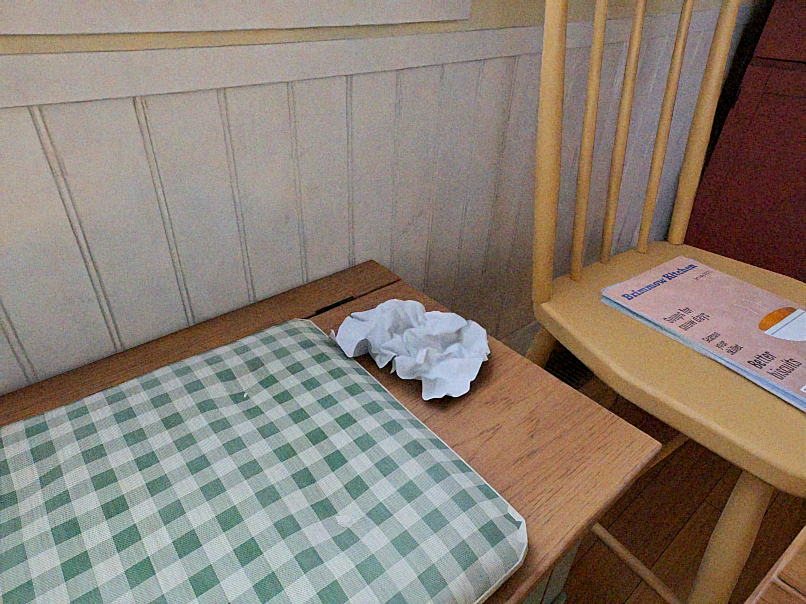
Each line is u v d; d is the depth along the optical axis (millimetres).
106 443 427
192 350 597
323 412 466
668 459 1077
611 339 646
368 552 360
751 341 635
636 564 702
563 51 573
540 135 617
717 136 1542
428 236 868
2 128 439
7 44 419
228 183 588
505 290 1124
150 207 544
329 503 396
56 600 326
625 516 961
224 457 417
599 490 460
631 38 679
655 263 818
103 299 555
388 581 344
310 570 345
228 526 368
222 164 574
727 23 742
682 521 959
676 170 1455
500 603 376
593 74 640
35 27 414
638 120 1174
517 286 1151
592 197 1197
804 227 1278
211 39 511
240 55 528
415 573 350
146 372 564
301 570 345
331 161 668
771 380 576
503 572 373
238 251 636
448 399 546
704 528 950
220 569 345
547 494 454
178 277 601
